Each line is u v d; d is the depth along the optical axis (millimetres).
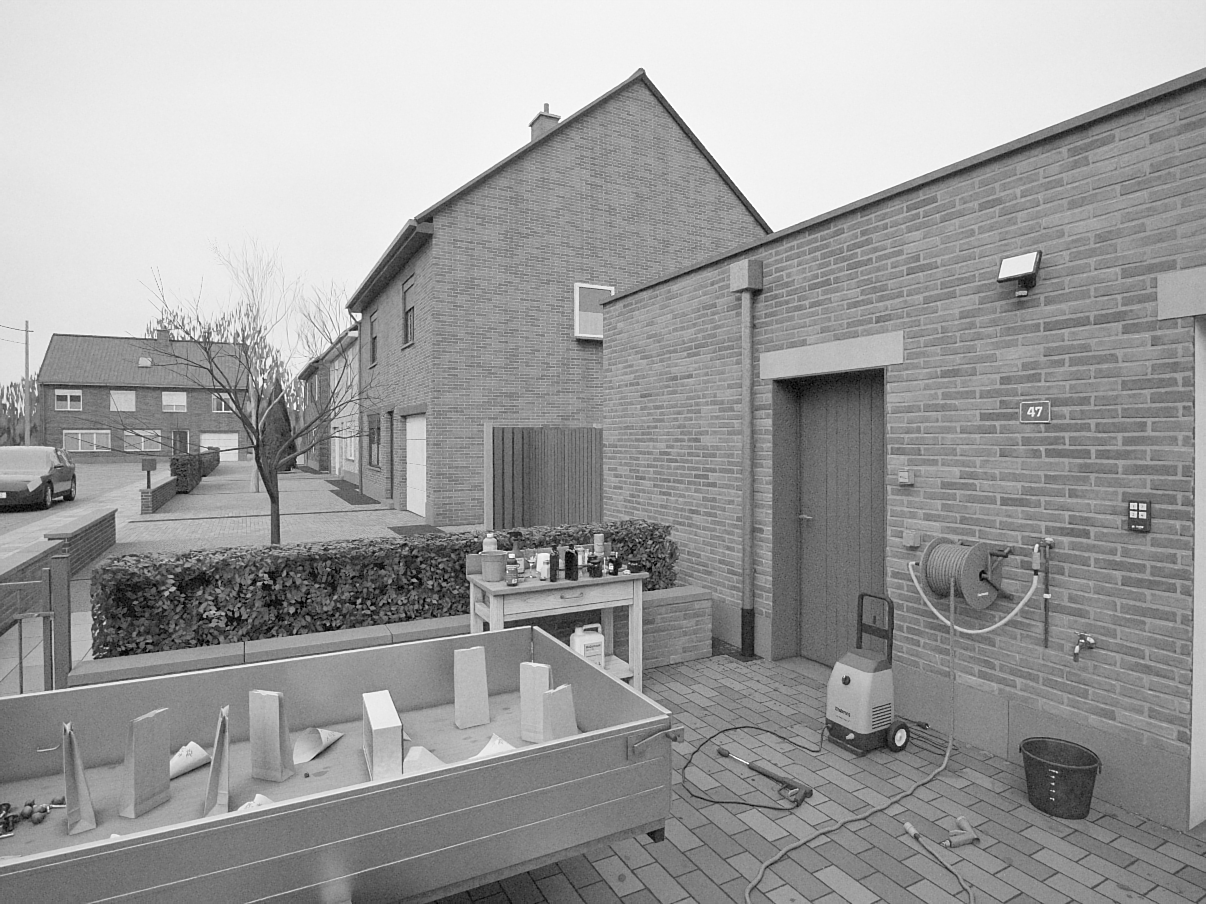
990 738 3443
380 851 1652
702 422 5643
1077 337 3076
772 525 4895
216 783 2005
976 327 3513
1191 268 2691
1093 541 3023
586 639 4159
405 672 2781
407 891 1683
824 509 4790
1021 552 3310
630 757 1981
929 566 3399
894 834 2734
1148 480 2832
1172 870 2462
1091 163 3015
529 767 1837
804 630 4970
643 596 4850
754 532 5074
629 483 6718
